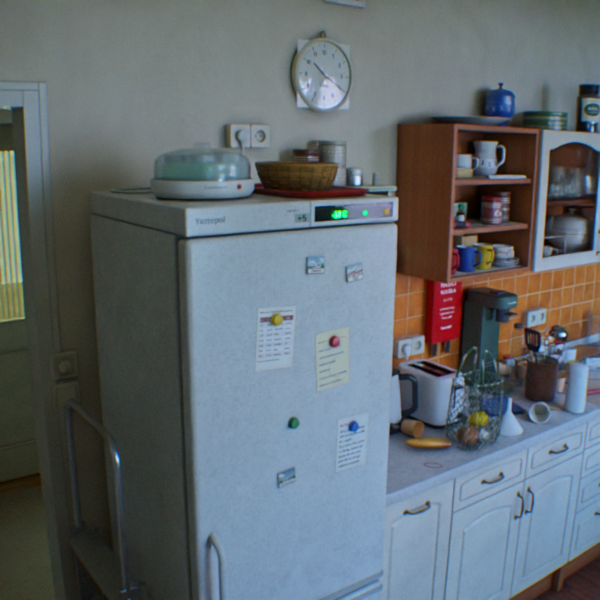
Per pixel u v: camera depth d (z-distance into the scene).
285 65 2.271
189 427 1.539
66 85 1.866
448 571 2.378
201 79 2.103
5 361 3.751
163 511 1.738
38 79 1.818
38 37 1.794
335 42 2.332
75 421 2.071
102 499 2.173
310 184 1.749
